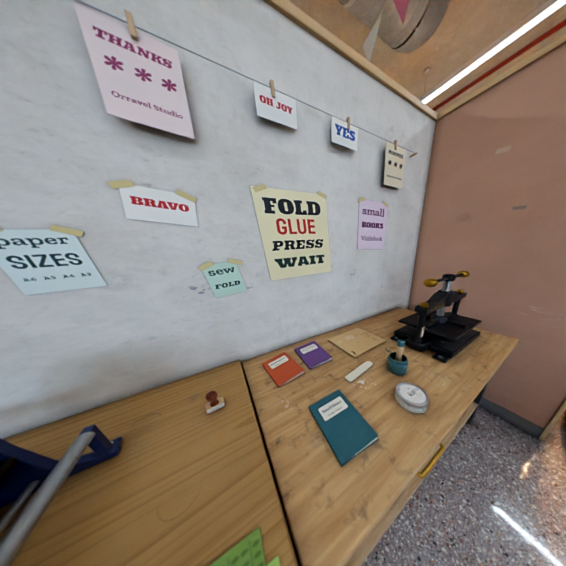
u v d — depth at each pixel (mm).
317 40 507
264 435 391
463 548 549
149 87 352
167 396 499
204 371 600
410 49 1289
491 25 1385
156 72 352
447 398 461
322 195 650
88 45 305
